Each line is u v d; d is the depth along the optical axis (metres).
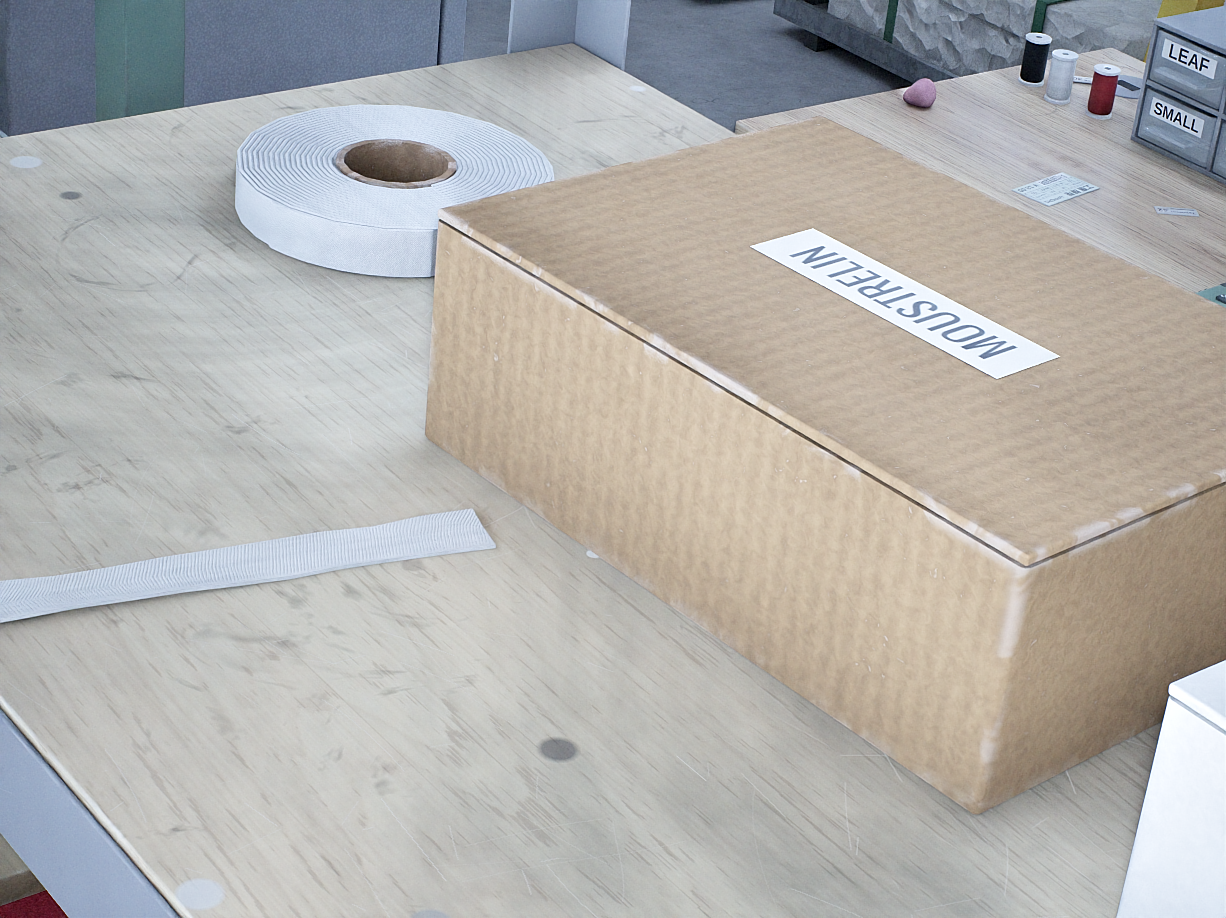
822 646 0.693
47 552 0.737
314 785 0.651
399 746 0.669
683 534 0.727
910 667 0.669
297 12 2.942
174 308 0.882
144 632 0.705
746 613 0.715
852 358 0.714
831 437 0.671
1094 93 2.904
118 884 0.627
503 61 1.124
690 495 0.720
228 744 0.663
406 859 0.628
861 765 0.681
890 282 0.760
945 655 0.657
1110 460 0.674
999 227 0.805
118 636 0.702
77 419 0.807
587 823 0.648
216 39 2.893
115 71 1.139
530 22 1.138
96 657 0.692
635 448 0.734
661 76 5.050
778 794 0.666
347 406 0.831
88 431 0.801
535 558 0.758
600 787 0.661
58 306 0.875
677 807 0.657
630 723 0.688
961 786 0.665
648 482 0.733
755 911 0.623
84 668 0.687
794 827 0.654
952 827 0.660
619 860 0.636
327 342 0.870
